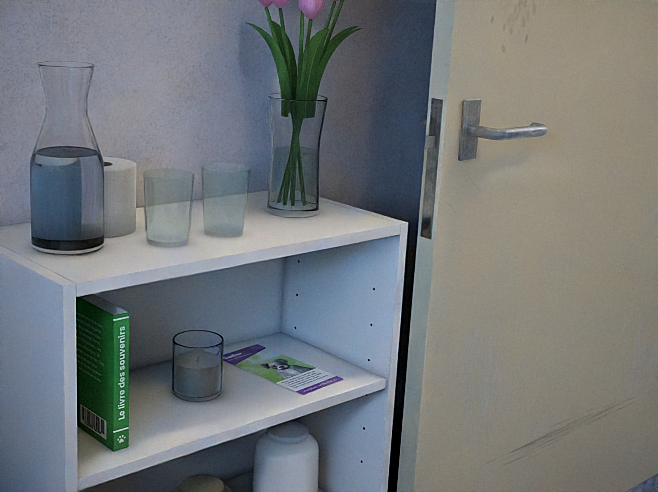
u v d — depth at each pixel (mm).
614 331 2145
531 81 1745
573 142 1876
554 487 2123
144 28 1593
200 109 1702
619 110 1958
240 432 1505
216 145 1742
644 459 2384
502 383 1898
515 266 1839
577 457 2161
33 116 1499
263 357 1767
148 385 1627
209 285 1759
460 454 1857
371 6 1917
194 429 1483
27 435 1369
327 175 1940
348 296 1752
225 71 1719
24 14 1454
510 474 1992
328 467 1856
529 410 1985
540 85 1765
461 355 1789
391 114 2022
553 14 1744
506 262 1817
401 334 2203
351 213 1687
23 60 1469
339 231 1566
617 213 2042
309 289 1826
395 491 2305
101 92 1567
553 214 1885
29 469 1379
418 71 2047
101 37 1546
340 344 1785
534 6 1702
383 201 2065
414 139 2086
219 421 1513
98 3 1529
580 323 2042
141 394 1592
